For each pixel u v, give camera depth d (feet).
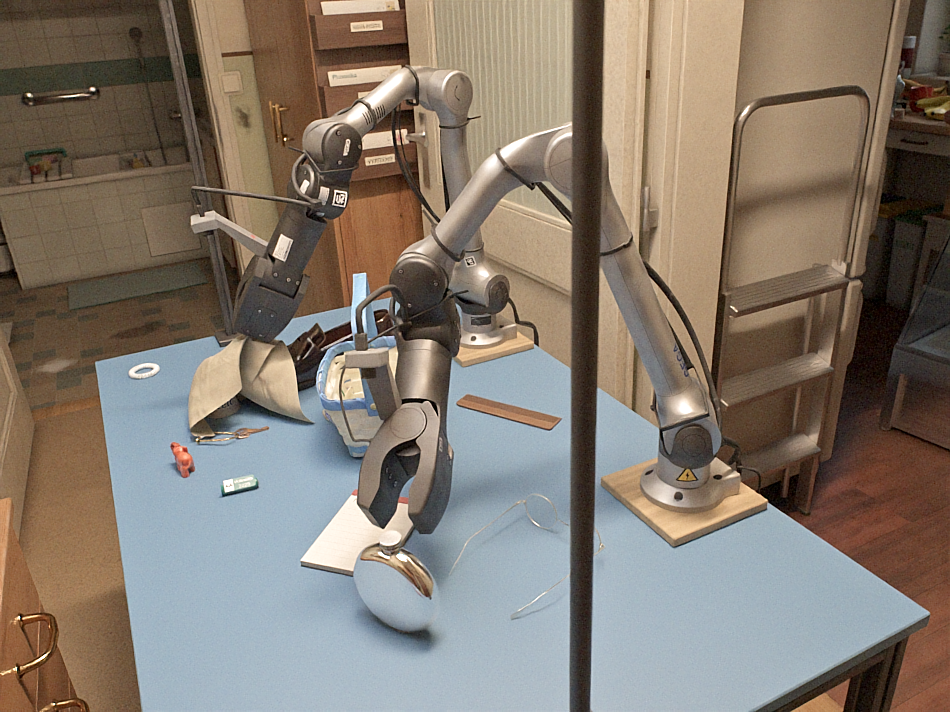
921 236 10.943
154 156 16.544
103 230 14.736
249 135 9.669
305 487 3.496
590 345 1.632
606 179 2.656
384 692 2.444
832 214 6.505
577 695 2.077
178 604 2.852
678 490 3.141
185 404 4.287
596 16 1.360
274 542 3.152
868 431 8.554
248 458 3.744
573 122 1.454
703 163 5.058
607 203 2.703
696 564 2.904
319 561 2.987
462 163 4.201
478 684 2.454
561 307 6.045
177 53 4.318
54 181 14.040
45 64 15.272
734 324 6.467
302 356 4.336
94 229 14.660
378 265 8.023
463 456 3.662
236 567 3.024
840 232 6.632
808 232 6.456
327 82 7.099
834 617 2.630
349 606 2.798
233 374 3.881
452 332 2.996
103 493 8.221
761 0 5.386
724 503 3.158
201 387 3.934
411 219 7.998
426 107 4.083
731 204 5.492
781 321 6.716
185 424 4.081
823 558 2.898
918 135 10.353
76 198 14.333
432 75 3.996
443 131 4.106
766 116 5.792
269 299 3.804
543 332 6.373
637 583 2.829
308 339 4.369
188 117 4.468
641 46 4.627
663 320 2.917
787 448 6.887
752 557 2.923
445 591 2.843
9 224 14.007
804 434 7.042
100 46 15.571
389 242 7.983
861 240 6.793
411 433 2.706
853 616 2.630
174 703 2.447
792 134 5.974
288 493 3.461
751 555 2.934
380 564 2.558
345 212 7.657
